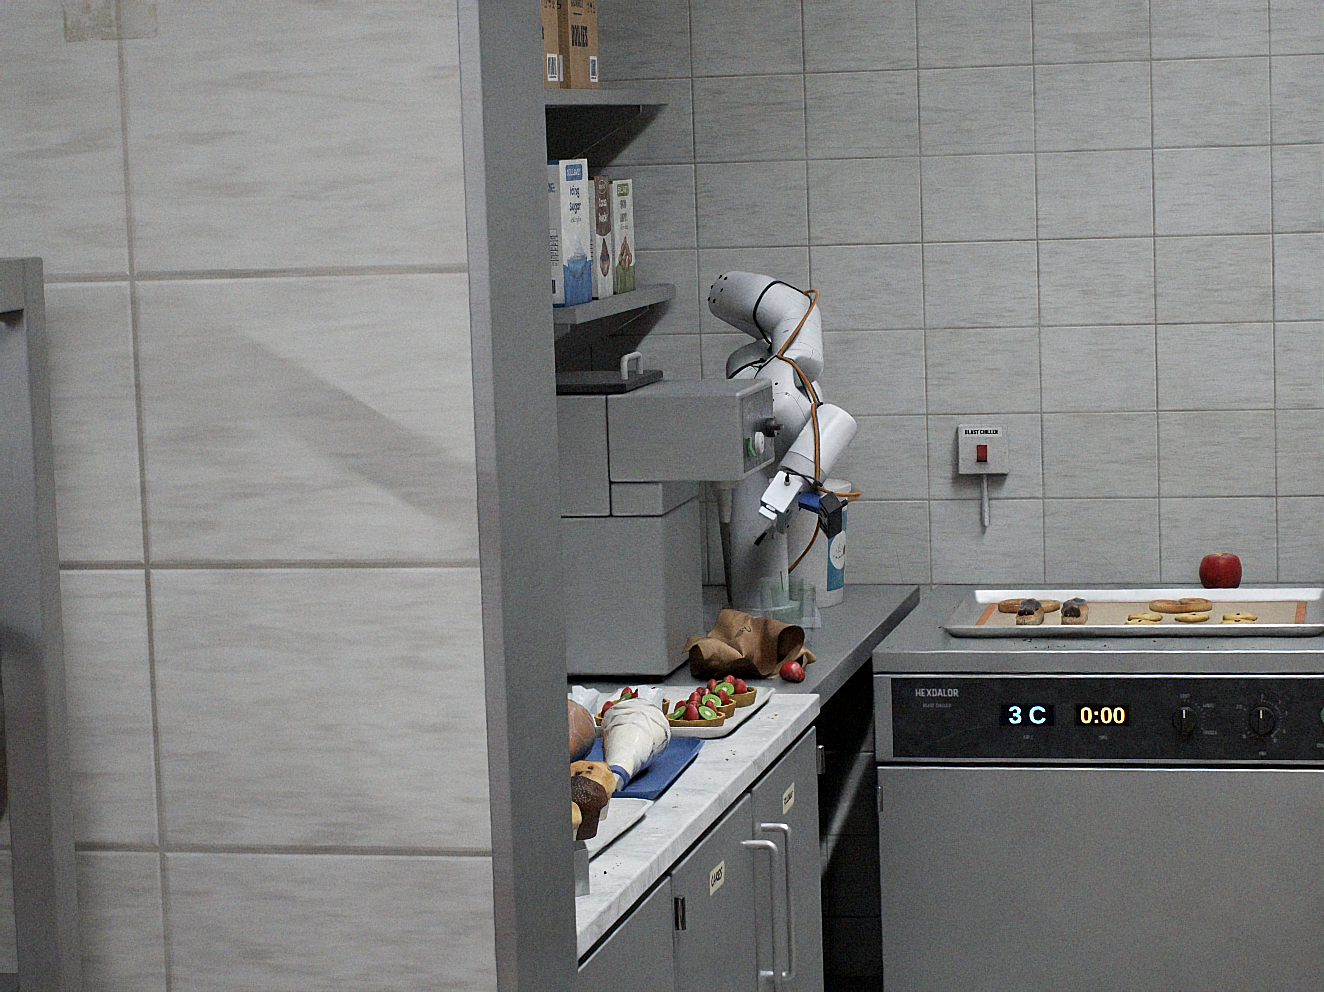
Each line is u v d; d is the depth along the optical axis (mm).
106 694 1772
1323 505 5778
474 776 1733
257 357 1733
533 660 1774
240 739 1759
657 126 5953
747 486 5491
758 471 5494
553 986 1808
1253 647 5130
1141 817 5168
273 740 1755
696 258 5965
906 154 5864
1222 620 5375
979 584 5923
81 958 1792
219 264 1731
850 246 5903
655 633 4971
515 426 1743
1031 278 5842
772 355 5540
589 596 4986
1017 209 5833
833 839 6032
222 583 1751
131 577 1761
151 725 1768
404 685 1736
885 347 5911
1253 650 5105
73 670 1774
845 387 5934
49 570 1682
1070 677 5167
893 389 5916
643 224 5979
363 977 1759
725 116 5925
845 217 5900
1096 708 5162
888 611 5636
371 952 1756
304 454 1733
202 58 1721
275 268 1725
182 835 1772
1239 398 5788
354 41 1702
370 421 1723
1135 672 5146
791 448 5342
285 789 1756
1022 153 5820
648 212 5974
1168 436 5822
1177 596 5620
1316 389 5759
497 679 1722
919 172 5863
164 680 1764
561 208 5282
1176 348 5802
